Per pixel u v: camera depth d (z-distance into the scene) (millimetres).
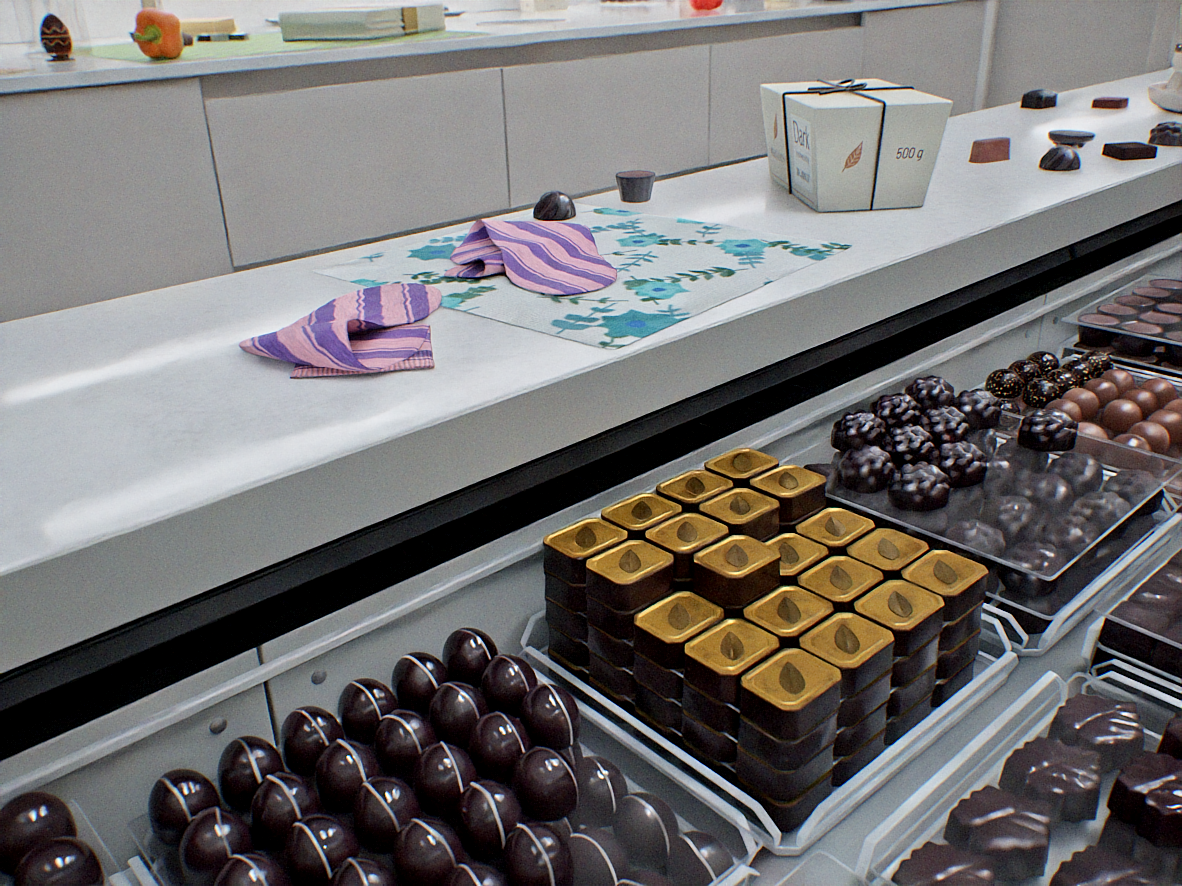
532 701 418
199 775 385
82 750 376
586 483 534
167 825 374
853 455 570
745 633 424
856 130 706
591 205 783
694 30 2408
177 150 1672
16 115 1509
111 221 1637
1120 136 975
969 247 669
